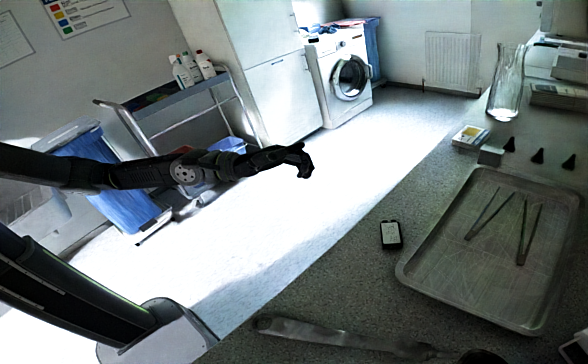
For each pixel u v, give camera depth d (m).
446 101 2.491
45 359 1.120
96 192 0.578
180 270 1.515
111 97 1.614
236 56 1.565
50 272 0.641
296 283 0.386
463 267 0.347
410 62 2.625
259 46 1.625
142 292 1.429
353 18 2.496
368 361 0.280
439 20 2.108
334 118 2.334
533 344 0.244
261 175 2.086
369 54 2.599
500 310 0.287
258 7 1.483
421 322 0.304
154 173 0.526
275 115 1.967
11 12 0.978
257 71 1.703
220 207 1.888
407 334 0.296
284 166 2.120
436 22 2.139
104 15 1.328
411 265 0.363
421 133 2.132
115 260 1.664
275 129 2.024
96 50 1.413
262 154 0.468
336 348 0.301
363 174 1.874
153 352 0.907
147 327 0.966
